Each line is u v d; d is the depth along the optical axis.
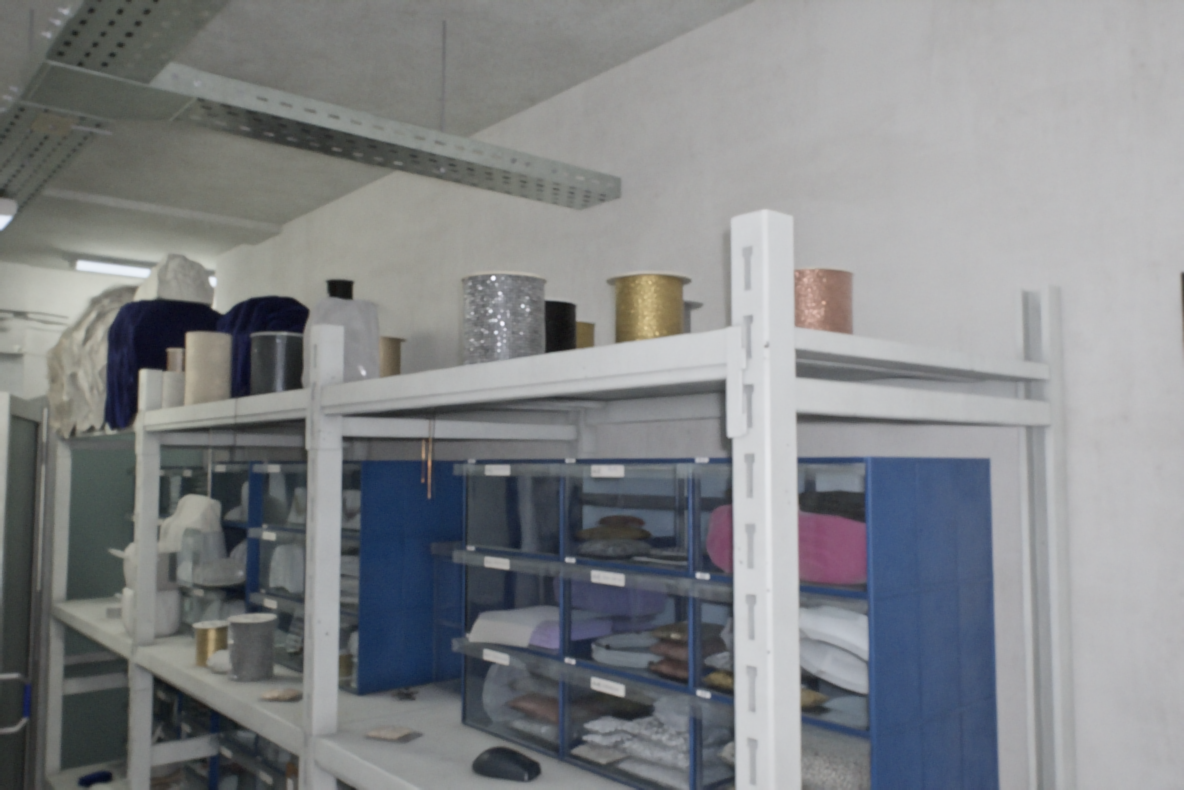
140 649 2.888
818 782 1.370
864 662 1.524
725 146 2.201
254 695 2.299
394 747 1.876
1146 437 1.496
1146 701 1.479
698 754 1.542
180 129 2.979
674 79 2.339
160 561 3.078
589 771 1.730
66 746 4.240
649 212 2.386
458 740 1.924
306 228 3.972
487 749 1.729
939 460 1.422
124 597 3.120
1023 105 1.669
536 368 1.430
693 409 2.156
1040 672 1.581
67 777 3.769
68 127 1.946
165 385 2.851
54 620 3.820
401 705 2.204
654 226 2.370
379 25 2.273
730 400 1.129
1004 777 1.643
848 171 1.941
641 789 1.619
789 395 1.117
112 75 1.696
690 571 1.554
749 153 2.144
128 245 4.553
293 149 3.167
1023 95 1.670
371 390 1.826
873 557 1.303
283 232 4.155
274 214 3.988
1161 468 1.478
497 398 1.513
